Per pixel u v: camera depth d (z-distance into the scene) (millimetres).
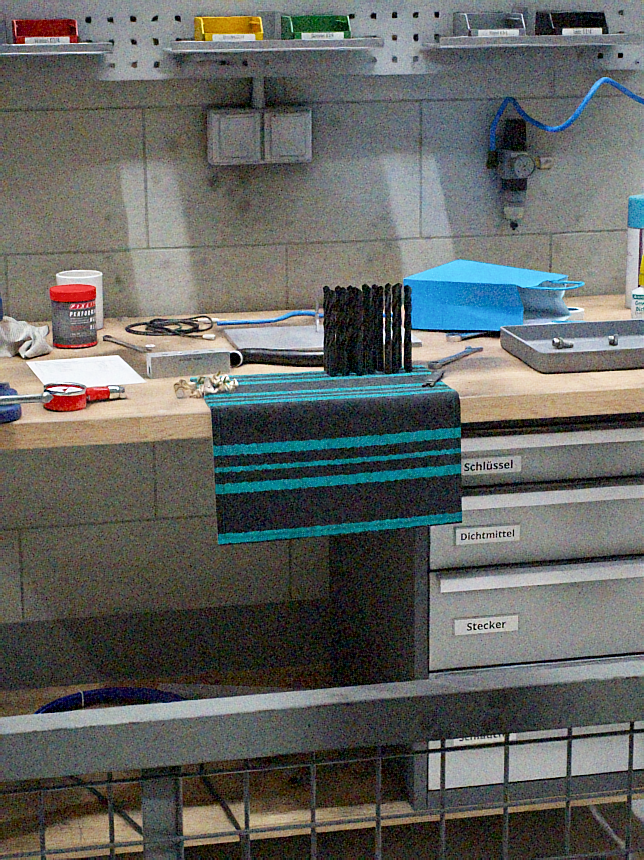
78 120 3197
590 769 2915
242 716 1322
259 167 3282
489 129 3353
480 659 2829
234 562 3450
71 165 3213
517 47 3270
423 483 2674
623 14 3354
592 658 2872
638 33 3310
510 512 2781
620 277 3474
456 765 2864
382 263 3372
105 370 2856
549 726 1375
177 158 3248
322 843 3220
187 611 3453
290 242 3327
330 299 2753
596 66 3309
